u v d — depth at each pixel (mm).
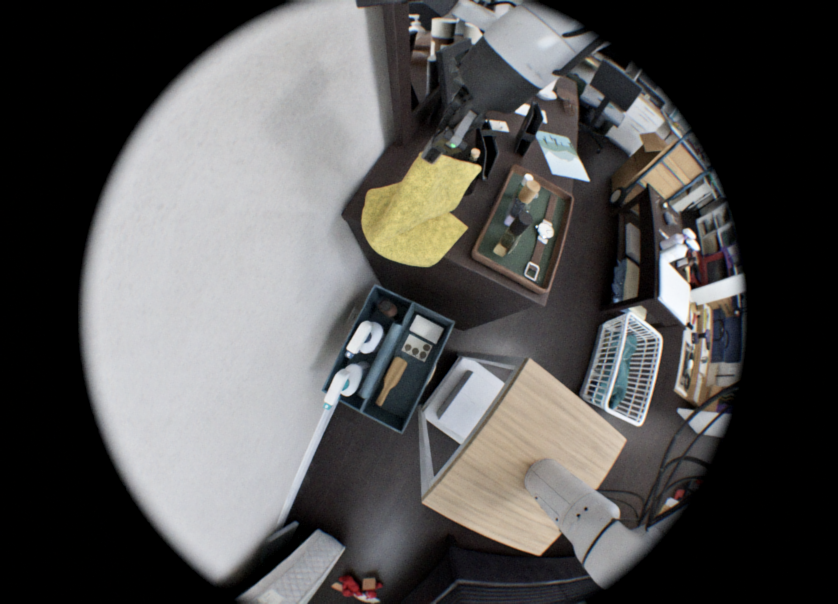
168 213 130
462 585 609
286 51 125
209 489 293
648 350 1131
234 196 200
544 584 553
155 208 113
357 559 938
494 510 354
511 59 94
